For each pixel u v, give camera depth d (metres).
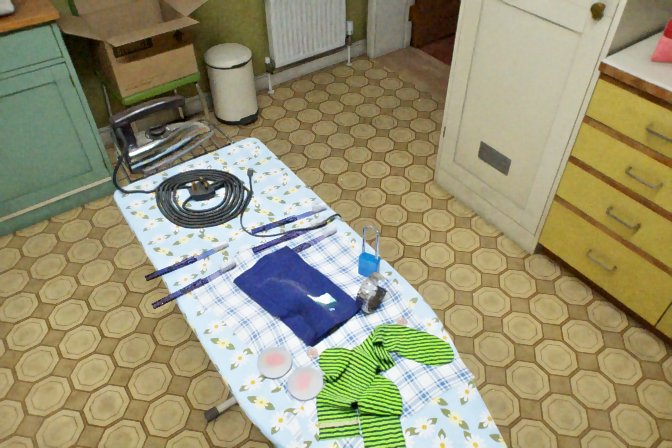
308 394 0.812
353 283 0.976
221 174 1.205
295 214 1.114
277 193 1.164
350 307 0.931
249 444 1.644
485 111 2.089
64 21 2.094
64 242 2.286
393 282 0.977
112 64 2.141
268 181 1.194
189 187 1.175
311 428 0.781
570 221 1.927
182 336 1.933
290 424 0.785
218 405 1.712
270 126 2.908
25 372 1.834
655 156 1.559
